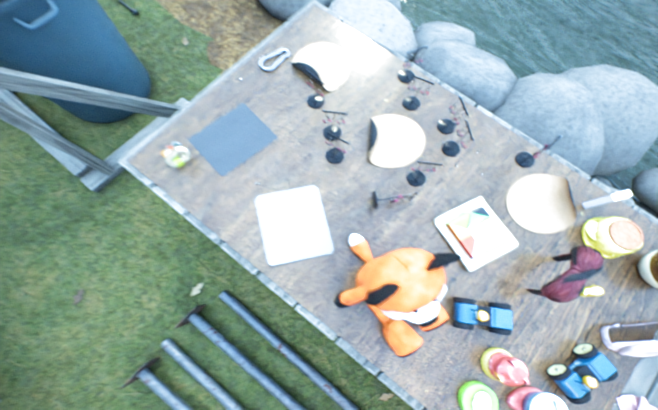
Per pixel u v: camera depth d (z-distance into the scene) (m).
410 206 0.881
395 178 0.902
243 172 0.896
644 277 0.819
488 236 0.832
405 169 0.911
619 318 0.814
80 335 1.271
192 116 0.940
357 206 0.877
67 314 1.291
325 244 0.841
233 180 0.889
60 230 1.382
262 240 0.846
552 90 1.317
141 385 1.229
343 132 0.938
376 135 0.886
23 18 0.946
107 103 1.159
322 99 0.961
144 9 1.712
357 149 0.924
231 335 1.285
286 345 1.241
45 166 1.459
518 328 0.801
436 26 1.827
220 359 1.260
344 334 0.788
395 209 0.878
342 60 1.003
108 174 1.405
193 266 1.354
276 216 0.858
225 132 0.926
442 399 0.754
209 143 0.915
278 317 1.307
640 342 0.727
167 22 1.693
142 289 1.324
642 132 1.504
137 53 1.636
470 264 0.821
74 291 1.316
